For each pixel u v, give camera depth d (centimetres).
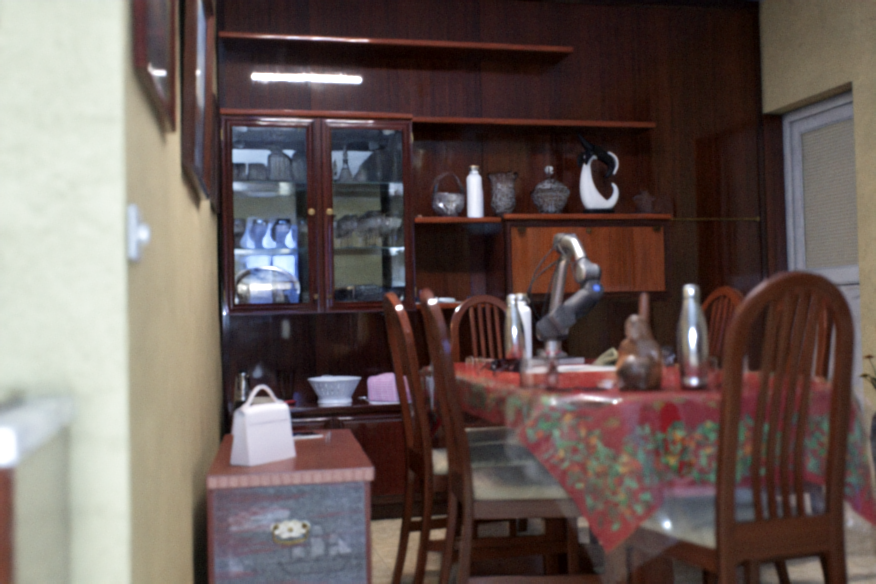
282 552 266.2
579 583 268.1
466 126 486.0
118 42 141.7
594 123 492.8
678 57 533.3
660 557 262.6
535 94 512.9
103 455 139.3
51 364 138.1
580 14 520.5
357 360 485.9
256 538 265.2
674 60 532.7
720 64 539.3
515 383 268.4
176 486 216.7
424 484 313.1
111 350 140.1
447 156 500.4
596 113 520.8
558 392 235.7
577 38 519.7
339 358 483.8
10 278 137.2
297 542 265.5
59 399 129.8
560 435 221.0
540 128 496.0
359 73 491.0
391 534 416.9
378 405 442.4
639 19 528.6
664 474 210.4
